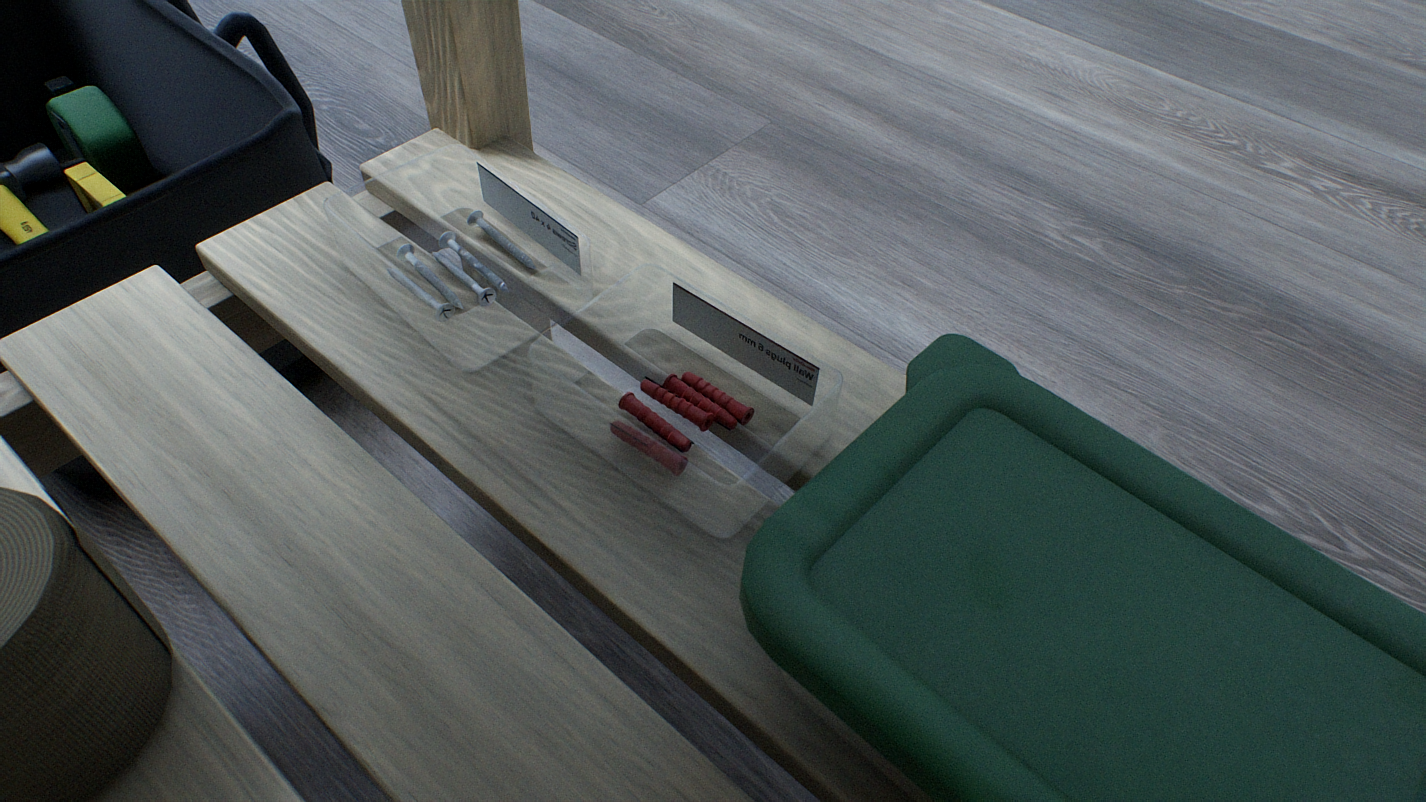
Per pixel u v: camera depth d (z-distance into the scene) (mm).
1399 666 226
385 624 277
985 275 698
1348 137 839
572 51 891
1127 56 922
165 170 732
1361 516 564
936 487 256
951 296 681
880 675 216
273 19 909
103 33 680
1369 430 609
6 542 218
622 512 307
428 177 422
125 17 620
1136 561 242
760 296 378
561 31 915
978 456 263
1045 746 209
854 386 348
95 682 225
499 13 406
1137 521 251
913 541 244
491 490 311
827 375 351
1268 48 942
